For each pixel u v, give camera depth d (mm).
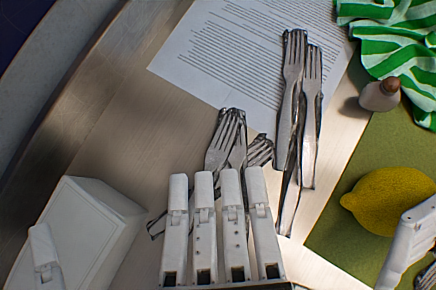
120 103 313
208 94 307
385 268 144
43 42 244
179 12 334
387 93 242
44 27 235
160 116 306
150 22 301
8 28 198
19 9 198
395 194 203
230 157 279
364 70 302
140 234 281
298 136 276
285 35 307
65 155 284
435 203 147
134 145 301
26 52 231
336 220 267
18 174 228
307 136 266
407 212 150
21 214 256
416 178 206
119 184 293
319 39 312
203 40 322
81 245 209
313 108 272
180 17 332
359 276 254
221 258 270
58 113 242
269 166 286
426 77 272
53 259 130
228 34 321
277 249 140
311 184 256
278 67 308
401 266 126
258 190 169
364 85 298
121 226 211
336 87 299
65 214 216
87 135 305
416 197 197
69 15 255
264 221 155
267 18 323
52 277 121
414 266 250
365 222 224
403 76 271
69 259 207
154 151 298
